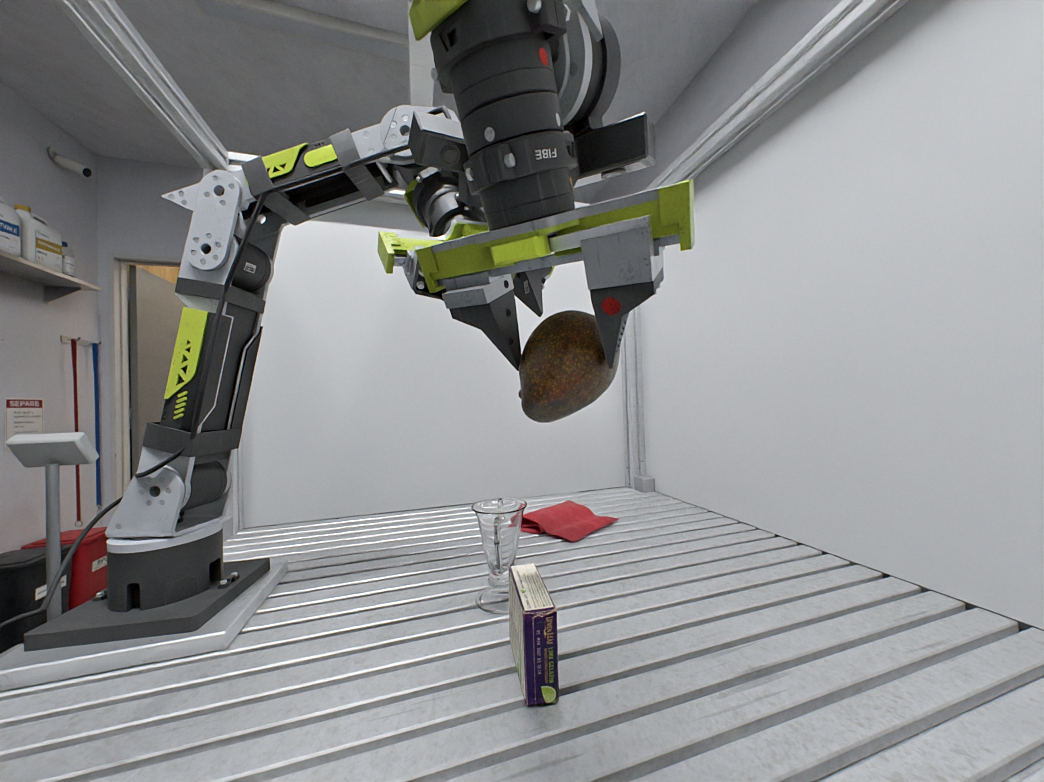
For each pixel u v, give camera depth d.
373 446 0.809
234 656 0.350
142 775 0.237
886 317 0.465
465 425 0.870
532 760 0.240
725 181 0.699
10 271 1.819
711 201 0.733
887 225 0.461
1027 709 0.267
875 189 0.473
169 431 0.387
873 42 0.471
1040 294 0.350
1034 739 0.244
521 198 0.202
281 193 0.433
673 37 1.720
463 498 0.865
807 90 0.550
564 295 0.952
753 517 0.658
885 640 0.345
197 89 1.920
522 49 0.176
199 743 0.260
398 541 0.638
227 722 0.276
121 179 2.415
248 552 0.615
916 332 0.437
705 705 0.279
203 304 0.395
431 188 0.395
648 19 1.635
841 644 0.345
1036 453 0.354
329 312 0.789
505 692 0.297
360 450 0.801
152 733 0.269
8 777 0.239
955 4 0.399
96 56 1.728
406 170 0.412
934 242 0.420
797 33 1.417
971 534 0.398
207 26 1.609
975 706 0.284
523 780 0.227
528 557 0.555
